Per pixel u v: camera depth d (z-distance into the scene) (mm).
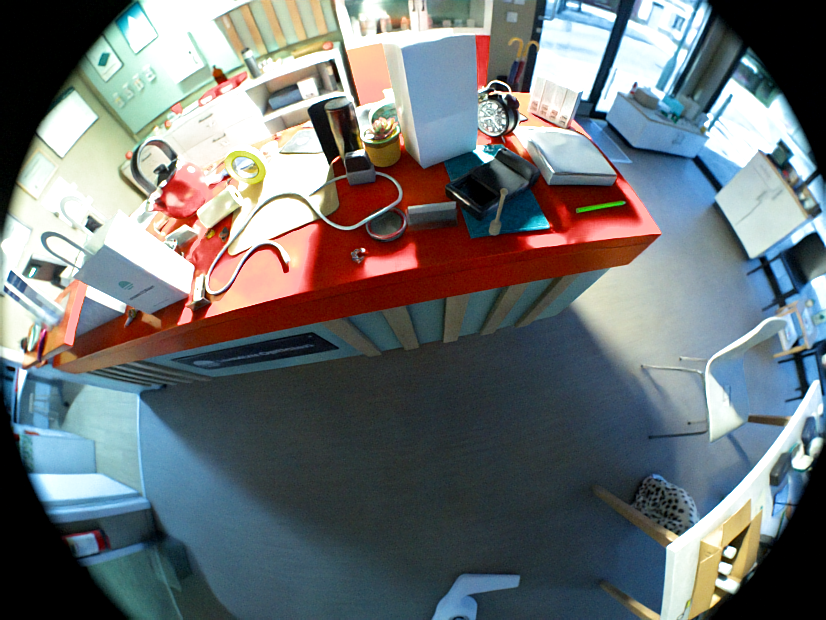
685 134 1481
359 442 1167
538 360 1243
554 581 798
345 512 1038
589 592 726
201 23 612
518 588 811
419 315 745
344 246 481
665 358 1159
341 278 456
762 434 795
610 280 1365
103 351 465
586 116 2059
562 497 982
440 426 1172
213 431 1205
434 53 315
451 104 414
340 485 1091
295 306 495
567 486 1000
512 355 1265
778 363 939
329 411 1229
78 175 707
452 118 442
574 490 987
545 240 455
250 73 1017
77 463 846
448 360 1282
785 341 854
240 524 997
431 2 1016
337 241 487
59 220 623
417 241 471
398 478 1094
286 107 1369
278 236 508
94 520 484
